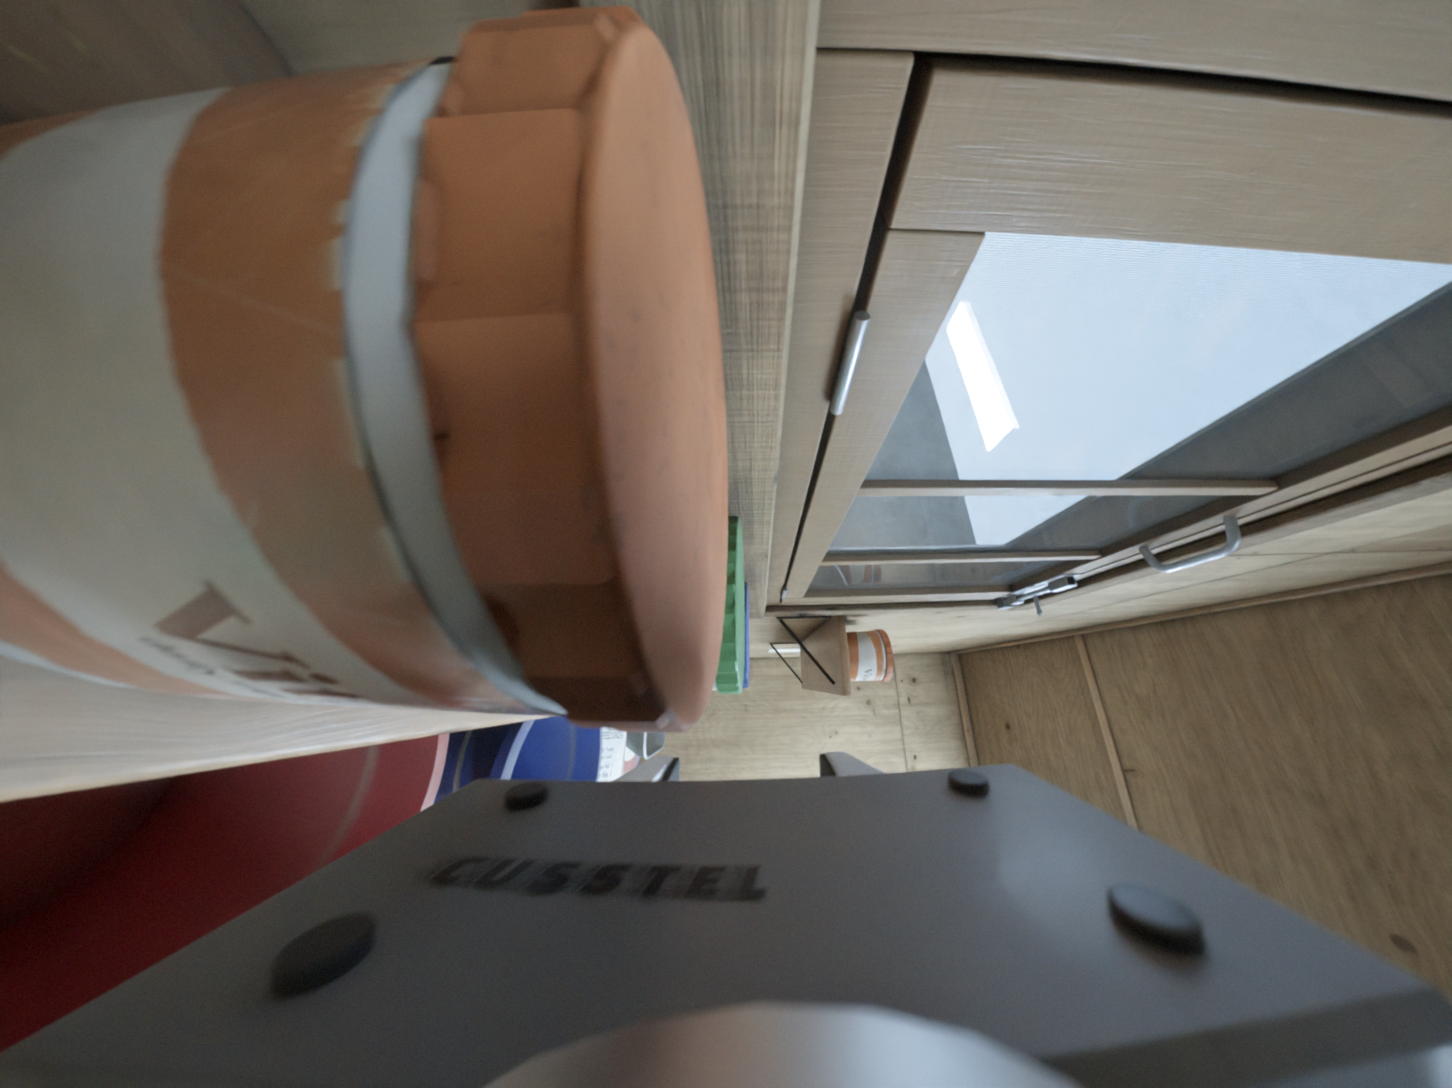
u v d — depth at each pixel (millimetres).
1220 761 1124
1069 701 1762
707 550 104
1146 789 1365
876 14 90
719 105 96
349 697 61
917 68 108
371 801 228
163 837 201
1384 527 471
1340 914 838
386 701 62
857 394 233
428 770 240
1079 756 1691
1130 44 93
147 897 178
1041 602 844
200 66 74
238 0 80
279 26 86
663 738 1475
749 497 323
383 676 52
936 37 94
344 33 88
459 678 52
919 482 360
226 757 81
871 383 224
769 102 95
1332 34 88
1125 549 542
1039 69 102
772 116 98
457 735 349
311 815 219
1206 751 1166
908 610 895
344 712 110
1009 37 93
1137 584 780
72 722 60
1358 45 90
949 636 1716
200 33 74
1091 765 1622
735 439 245
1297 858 927
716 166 109
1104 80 101
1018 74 101
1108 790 1530
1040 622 1356
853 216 138
